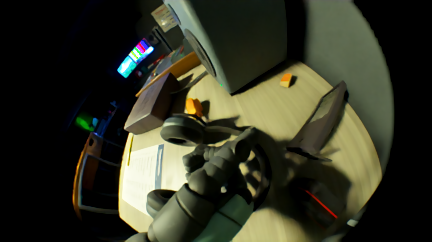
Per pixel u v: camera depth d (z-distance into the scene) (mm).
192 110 222
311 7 74
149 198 86
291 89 175
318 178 82
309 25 113
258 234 72
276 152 132
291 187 95
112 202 1059
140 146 289
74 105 827
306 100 149
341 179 58
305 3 78
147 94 325
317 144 66
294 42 196
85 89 1214
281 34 148
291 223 64
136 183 203
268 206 94
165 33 1433
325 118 76
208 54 145
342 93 71
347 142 76
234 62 163
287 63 218
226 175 52
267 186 92
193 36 133
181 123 146
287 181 103
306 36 143
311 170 93
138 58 1574
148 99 285
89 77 1231
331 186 63
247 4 91
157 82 344
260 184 105
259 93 205
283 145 133
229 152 60
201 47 141
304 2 78
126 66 1581
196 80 334
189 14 85
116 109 1807
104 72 1428
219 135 190
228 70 170
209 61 161
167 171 190
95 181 726
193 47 213
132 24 986
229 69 169
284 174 110
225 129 155
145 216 134
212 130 167
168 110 293
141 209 148
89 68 1077
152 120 249
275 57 189
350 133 78
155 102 247
